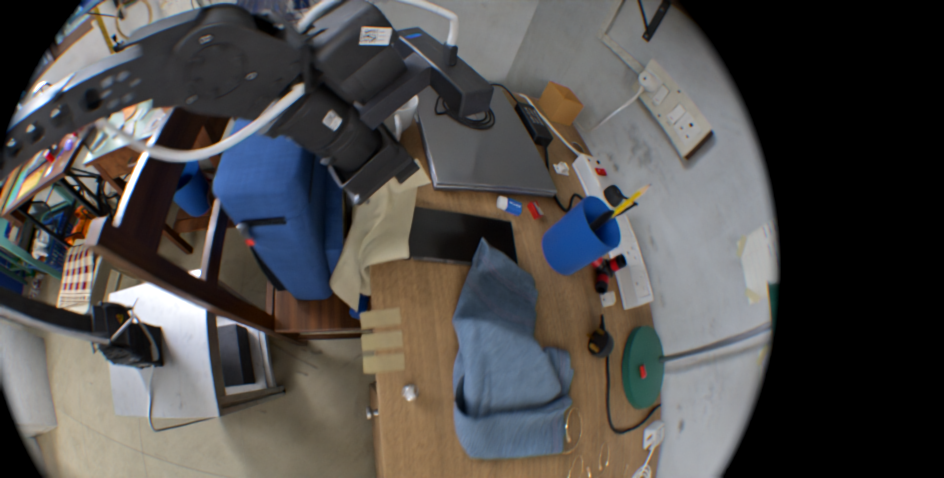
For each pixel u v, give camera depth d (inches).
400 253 12.03
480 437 9.07
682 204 10.20
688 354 8.29
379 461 21.27
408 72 7.25
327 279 19.94
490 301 12.09
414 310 11.99
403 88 7.49
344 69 5.63
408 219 12.73
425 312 12.00
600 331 11.05
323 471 31.87
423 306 12.09
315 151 8.32
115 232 6.62
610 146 16.66
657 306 13.13
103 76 2.42
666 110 8.82
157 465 26.93
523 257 13.52
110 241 6.36
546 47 20.69
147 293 18.51
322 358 38.31
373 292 12.13
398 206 12.98
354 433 34.61
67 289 19.48
